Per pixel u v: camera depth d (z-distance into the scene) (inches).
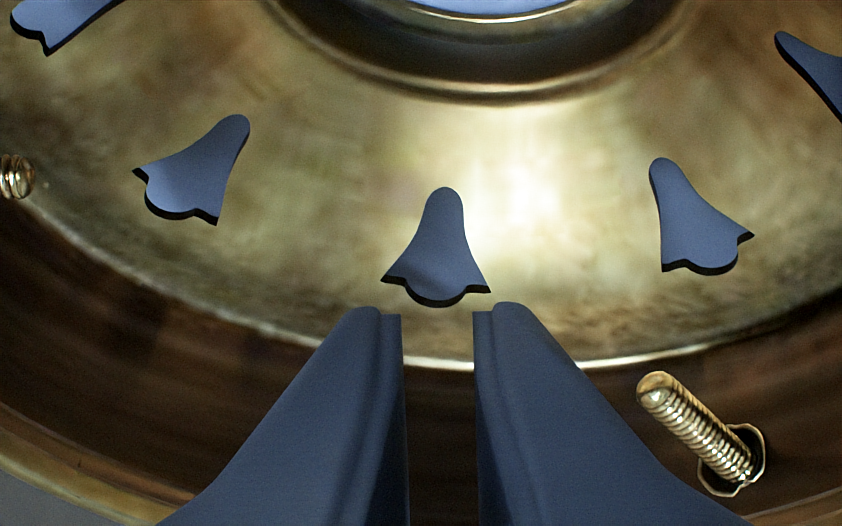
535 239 9.44
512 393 4.35
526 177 9.40
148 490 9.37
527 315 4.85
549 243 9.43
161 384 9.53
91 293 9.44
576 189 9.35
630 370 9.68
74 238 9.42
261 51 9.17
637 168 9.22
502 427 4.22
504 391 4.39
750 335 9.45
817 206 8.85
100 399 9.37
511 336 4.70
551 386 4.38
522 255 9.47
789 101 8.65
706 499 3.79
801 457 9.10
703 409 9.05
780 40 9.27
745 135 8.88
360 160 9.42
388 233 9.49
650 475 3.90
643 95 9.15
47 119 8.88
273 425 4.22
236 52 9.11
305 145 9.35
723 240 10.35
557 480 3.89
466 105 9.41
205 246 9.44
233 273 9.55
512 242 9.46
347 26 9.29
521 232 9.44
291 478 3.94
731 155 8.96
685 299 9.37
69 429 9.25
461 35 9.38
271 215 9.41
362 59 9.30
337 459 4.03
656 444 9.50
